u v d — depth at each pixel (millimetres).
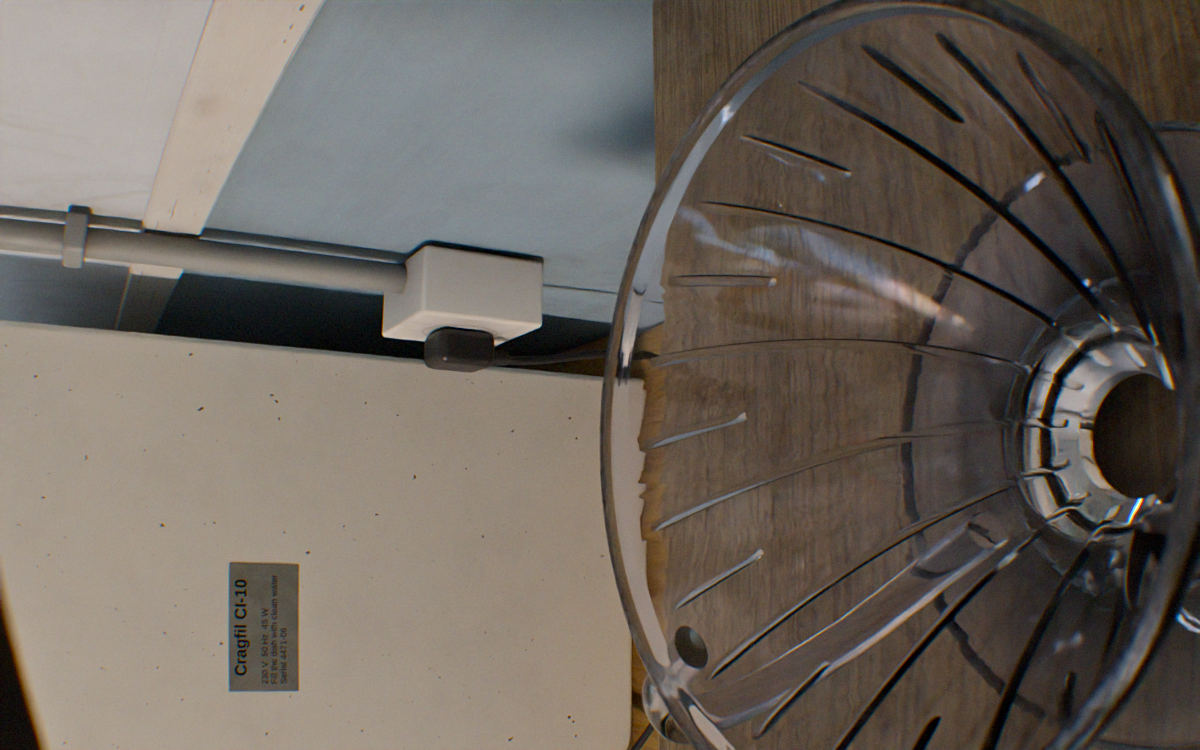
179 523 640
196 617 636
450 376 755
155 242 567
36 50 350
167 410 646
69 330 618
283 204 553
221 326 870
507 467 768
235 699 640
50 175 486
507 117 444
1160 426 162
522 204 562
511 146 478
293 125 445
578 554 788
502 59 387
